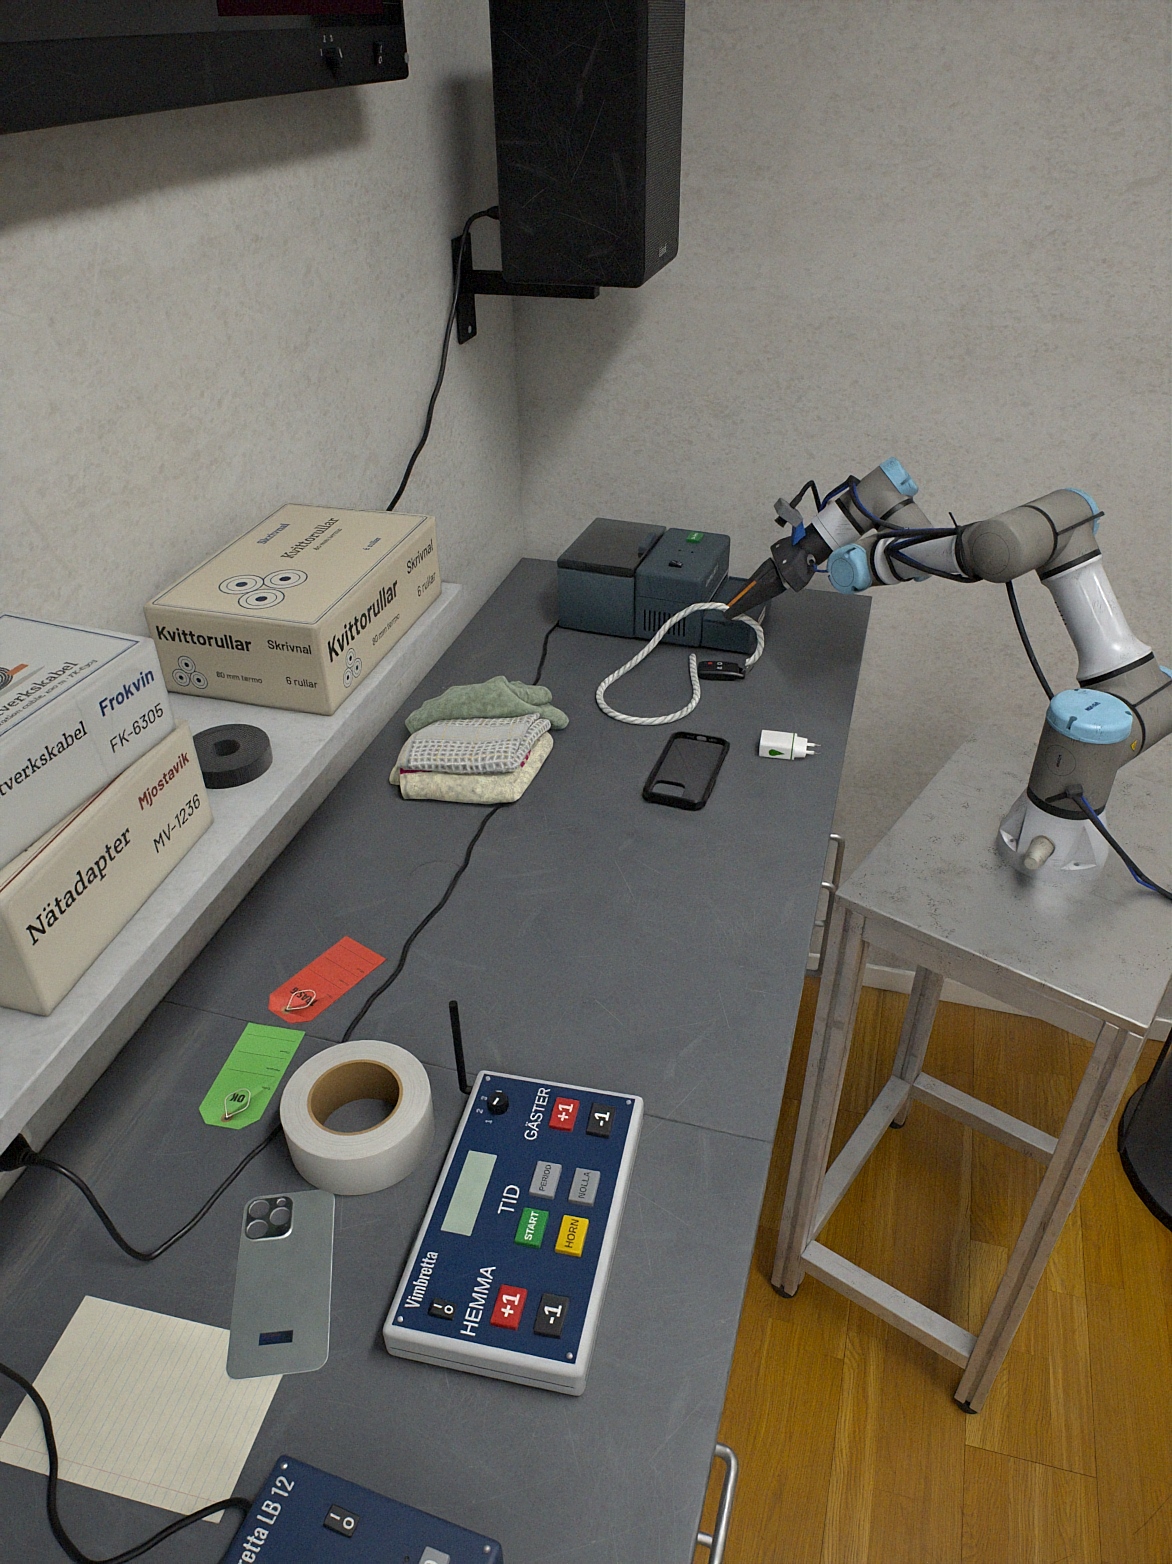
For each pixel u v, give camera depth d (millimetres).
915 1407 1617
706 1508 1510
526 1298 798
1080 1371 1653
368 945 1161
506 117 1296
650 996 1096
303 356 1173
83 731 662
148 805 723
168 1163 942
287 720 921
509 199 1349
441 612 1087
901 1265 1806
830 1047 1407
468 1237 839
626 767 1423
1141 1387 1629
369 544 1011
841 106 1459
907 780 2027
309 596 924
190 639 920
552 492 1905
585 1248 830
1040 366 1571
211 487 1053
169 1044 1052
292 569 969
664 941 1159
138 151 879
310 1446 750
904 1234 1853
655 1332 815
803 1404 1625
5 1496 722
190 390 997
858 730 1997
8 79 655
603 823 1327
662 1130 964
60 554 872
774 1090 998
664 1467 737
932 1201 1903
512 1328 777
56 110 696
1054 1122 2032
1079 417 1594
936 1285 1776
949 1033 2216
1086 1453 1554
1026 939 1206
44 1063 622
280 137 1064
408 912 1202
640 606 1664
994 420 1631
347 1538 663
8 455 803
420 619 1069
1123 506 1646
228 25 844
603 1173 884
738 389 1715
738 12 1430
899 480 1458
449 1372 792
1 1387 783
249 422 1096
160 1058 1038
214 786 840
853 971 1318
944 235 1511
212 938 1173
